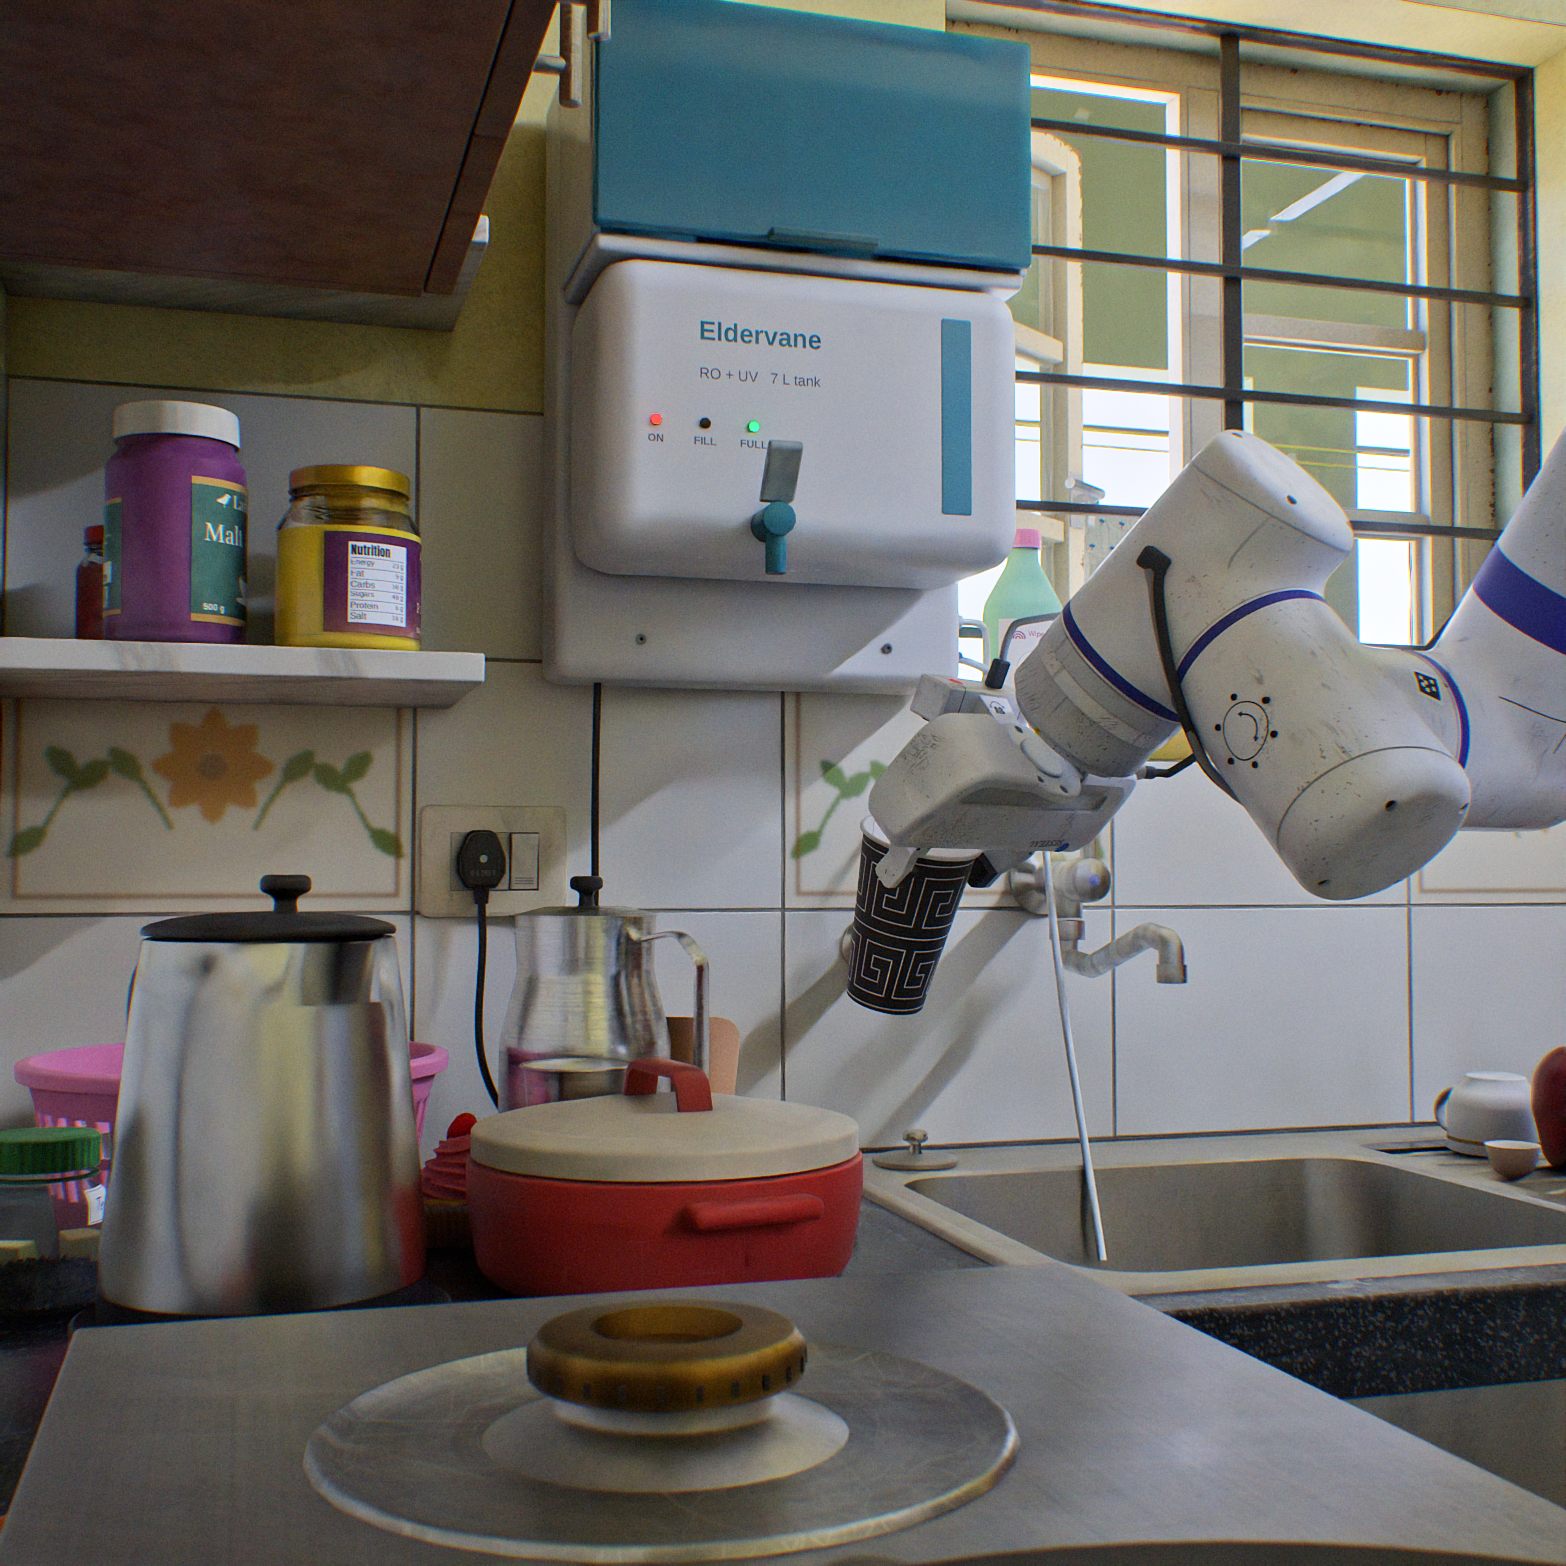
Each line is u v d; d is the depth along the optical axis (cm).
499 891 145.4
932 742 106.1
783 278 132.0
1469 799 93.8
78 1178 98.7
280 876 88.5
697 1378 47.1
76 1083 112.6
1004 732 109.8
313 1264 83.1
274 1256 82.5
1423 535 185.0
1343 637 97.0
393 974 89.5
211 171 97.0
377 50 82.6
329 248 109.1
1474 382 194.7
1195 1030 163.6
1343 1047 167.9
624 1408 47.0
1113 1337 60.7
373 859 143.6
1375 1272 106.9
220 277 114.5
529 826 146.4
